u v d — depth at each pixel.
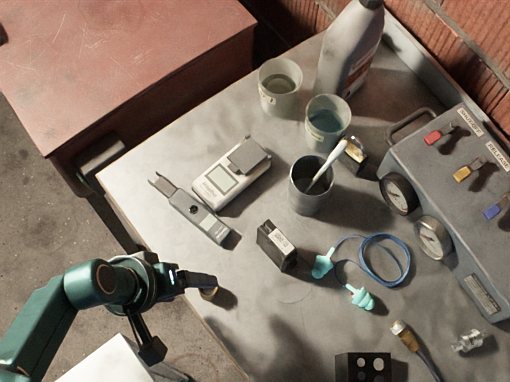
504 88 0.852
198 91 1.005
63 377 0.815
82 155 0.898
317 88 0.889
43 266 1.689
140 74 0.886
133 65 0.888
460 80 0.931
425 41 0.938
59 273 1.690
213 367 1.681
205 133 0.897
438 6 0.851
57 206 1.736
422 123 0.945
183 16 0.920
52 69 0.872
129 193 0.861
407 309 0.868
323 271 0.843
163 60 0.896
